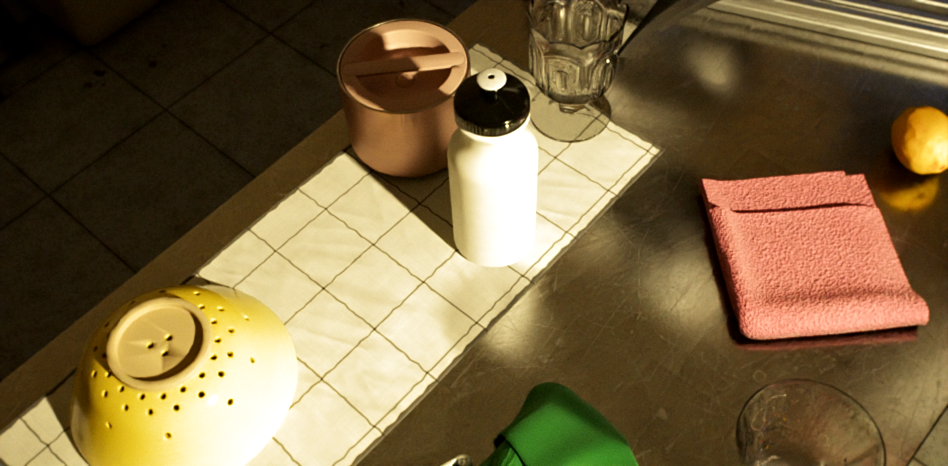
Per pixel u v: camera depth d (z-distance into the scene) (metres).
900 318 0.799
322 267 0.875
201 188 1.961
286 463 0.771
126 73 2.156
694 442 0.766
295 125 2.046
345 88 0.866
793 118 0.950
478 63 1.010
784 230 0.859
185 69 2.154
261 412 0.771
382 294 0.856
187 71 2.150
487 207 0.789
